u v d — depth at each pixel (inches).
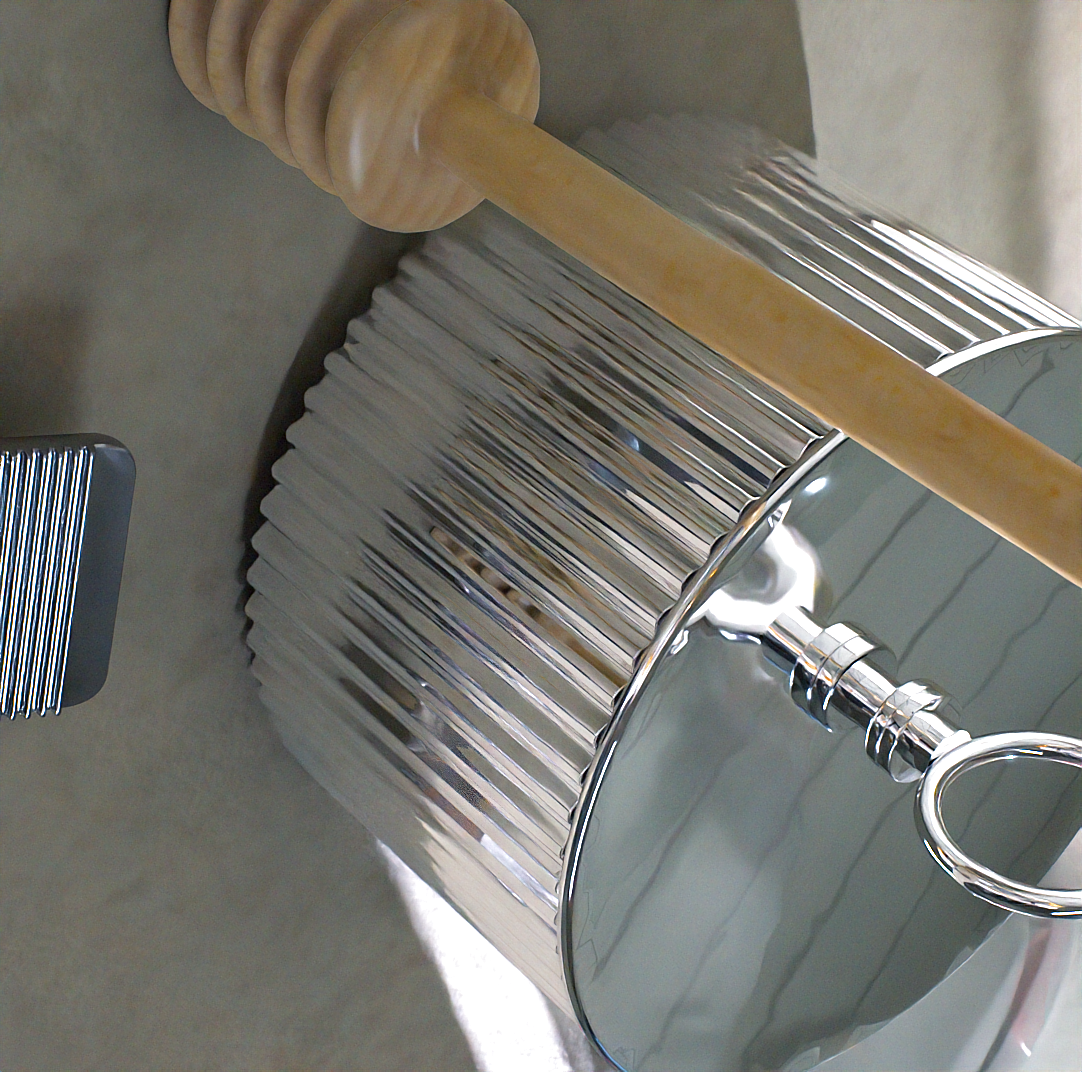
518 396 10.01
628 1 10.82
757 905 10.75
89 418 10.13
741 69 11.42
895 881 11.30
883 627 10.43
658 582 9.50
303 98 8.98
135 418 10.27
